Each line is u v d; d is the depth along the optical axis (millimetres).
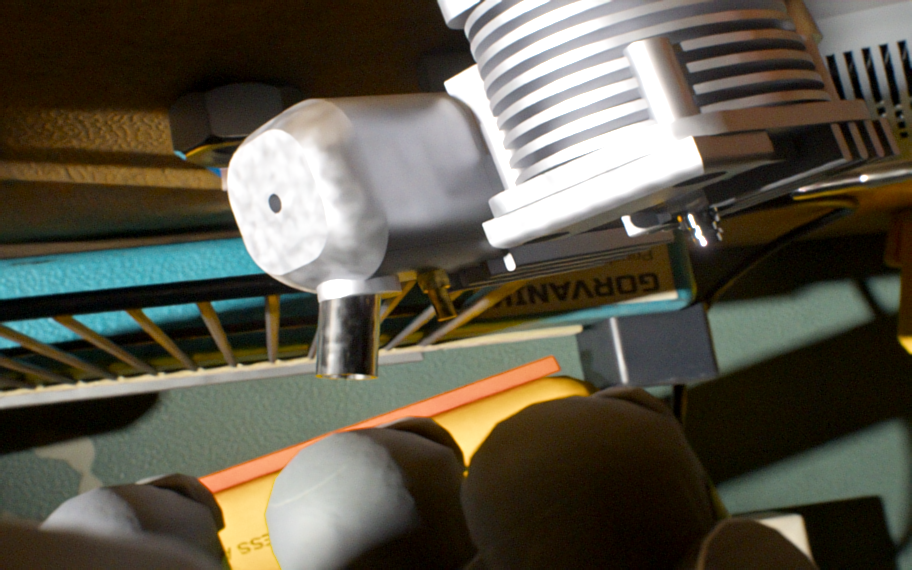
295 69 282
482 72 151
